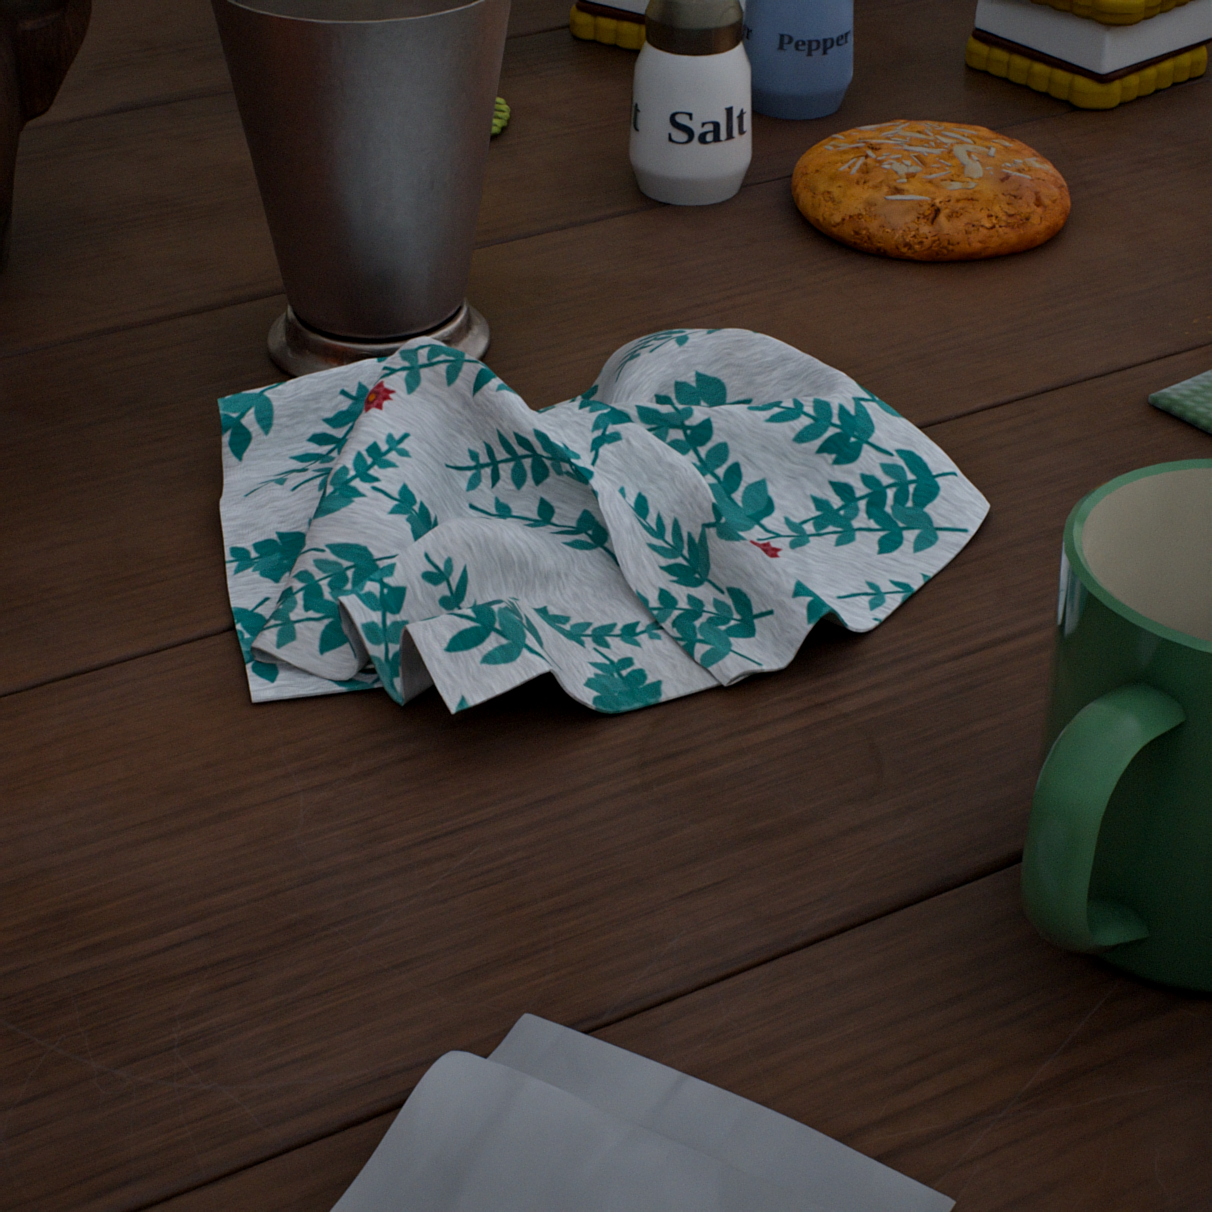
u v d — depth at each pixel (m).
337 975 0.518
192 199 0.861
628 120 0.929
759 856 0.553
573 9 1.001
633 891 0.542
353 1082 0.491
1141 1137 0.480
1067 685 0.498
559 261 0.820
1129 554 0.528
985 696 0.607
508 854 0.553
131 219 0.846
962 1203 0.464
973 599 0.645
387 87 0.677
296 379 0.692
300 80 0.677
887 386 0.746
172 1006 0.509
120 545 0.663
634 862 0.551
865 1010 0.510
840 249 0.831
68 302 0.790
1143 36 0.935
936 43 1.004
